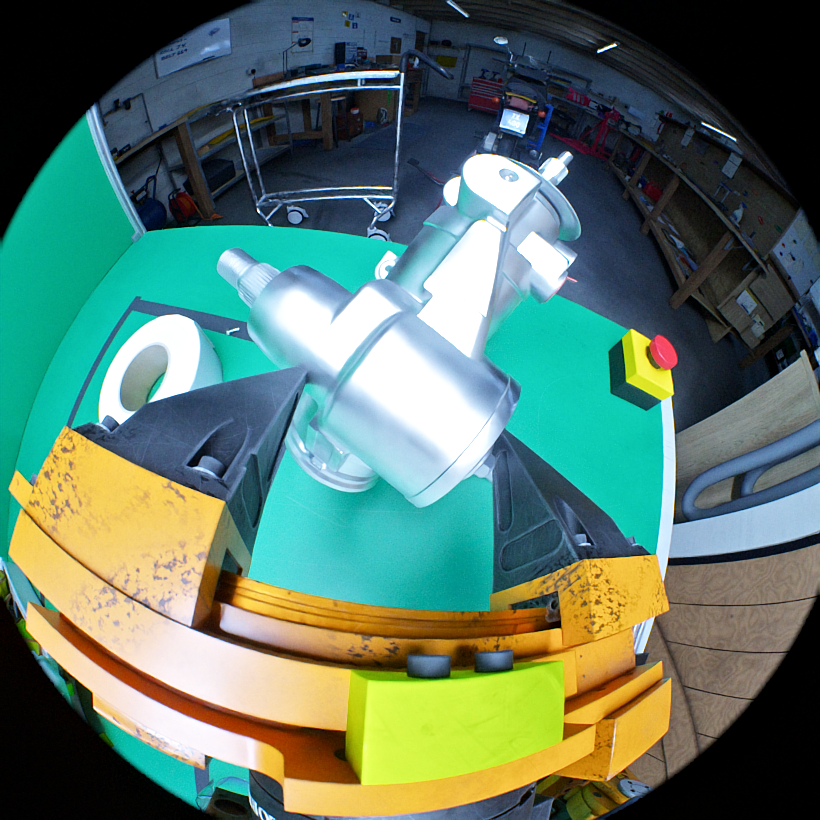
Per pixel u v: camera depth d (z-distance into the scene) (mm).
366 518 240
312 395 102
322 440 112
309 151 1996
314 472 132
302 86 1306
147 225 1111
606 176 2657
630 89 1857
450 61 2941
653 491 264
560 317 341
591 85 2343
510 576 77
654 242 1944
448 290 88
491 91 2755
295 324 90
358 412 89
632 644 50
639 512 254
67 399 244
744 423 646
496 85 2598
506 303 104
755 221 676
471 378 89
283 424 77
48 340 242
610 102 2518
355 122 2010
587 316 349
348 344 90
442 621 53
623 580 54
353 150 1991
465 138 2380
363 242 365
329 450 115
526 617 58
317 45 1196
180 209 1312
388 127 2411
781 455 342
